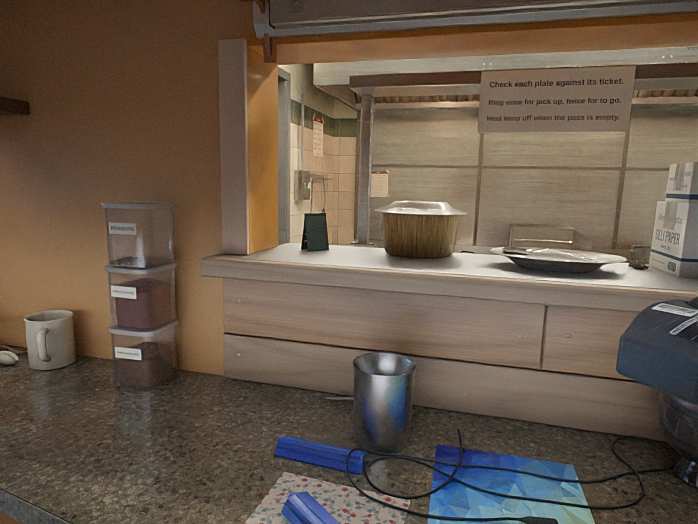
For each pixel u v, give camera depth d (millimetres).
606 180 3423
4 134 1092
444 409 901
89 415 848
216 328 1022
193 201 987
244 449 753
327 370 952
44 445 751
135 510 609
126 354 944
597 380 816
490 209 3669
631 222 3423
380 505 629
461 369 878
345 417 863
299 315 953
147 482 666
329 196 3927
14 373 1020
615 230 3457
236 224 955
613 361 808
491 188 3642
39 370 1039
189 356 1053
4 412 852
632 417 811
